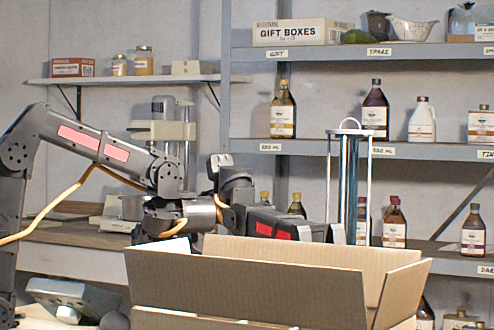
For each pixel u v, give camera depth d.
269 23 3.383
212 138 3.973
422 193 3.496
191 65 3.817
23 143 1.492
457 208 3.420
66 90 4.389
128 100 4.199
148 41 4.131
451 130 3.427
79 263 3.654
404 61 3.514
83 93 4.335
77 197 4.374
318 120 3.712
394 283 1.137
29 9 4.317
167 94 4.086
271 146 3.313
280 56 3.282
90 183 4.330
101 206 4.272
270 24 3.380
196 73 3.809
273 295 1.166
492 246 3.233
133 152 1.572
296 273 1.141
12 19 4.228
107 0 4.245
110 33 4.241
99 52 4.278
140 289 1.270
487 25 2.991
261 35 3.404
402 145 3.058
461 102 3.403
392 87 3.544
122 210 3.709
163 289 1.250
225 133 3.407
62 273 3.703
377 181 3.590
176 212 1.606
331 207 3.695
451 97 3.423
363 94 3.608
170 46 4.070
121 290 4.257
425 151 3.017
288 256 1.367
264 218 1.630
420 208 3.502
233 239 1.415
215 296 1.211
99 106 4.287
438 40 3.440
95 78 4.010
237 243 1.411
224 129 3.409
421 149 3.024
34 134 1.497
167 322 1.257
